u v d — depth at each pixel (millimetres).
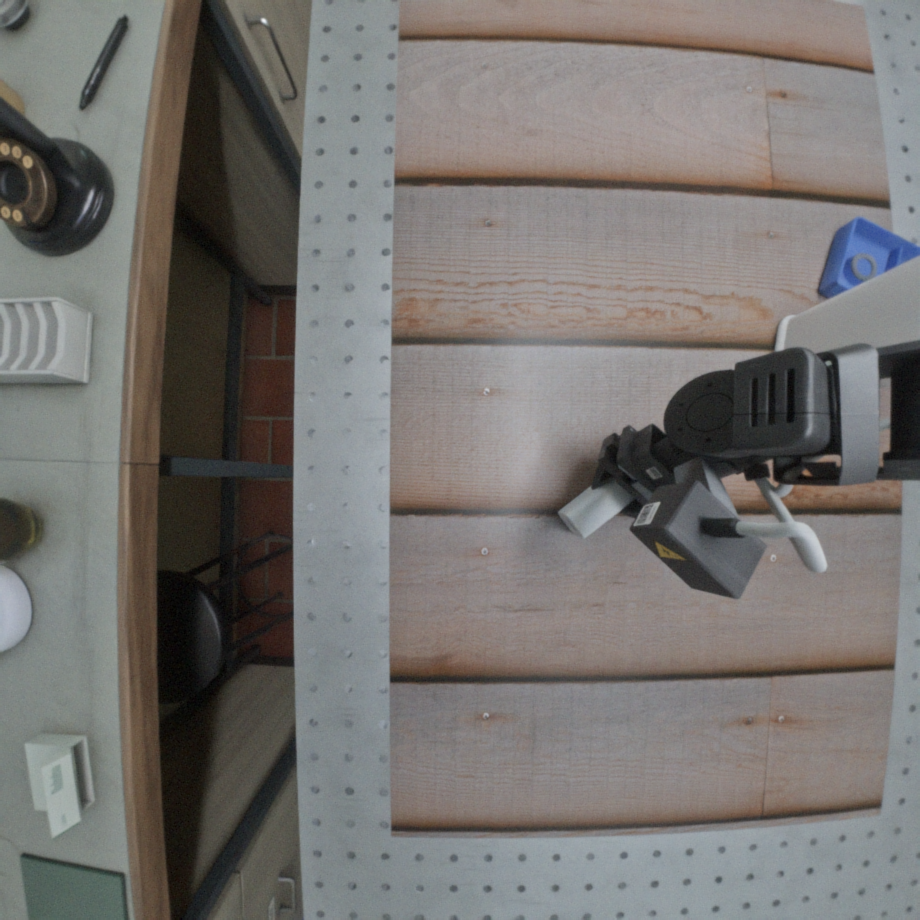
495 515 342
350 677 344
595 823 342
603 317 342
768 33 342
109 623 280
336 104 344
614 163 342
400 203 342
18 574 280
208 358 916
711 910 344
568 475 342
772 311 342
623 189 342
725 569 156
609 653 342
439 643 342
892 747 344
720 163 342
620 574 342
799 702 342
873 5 344
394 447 342
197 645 520
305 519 344
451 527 342
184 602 520
